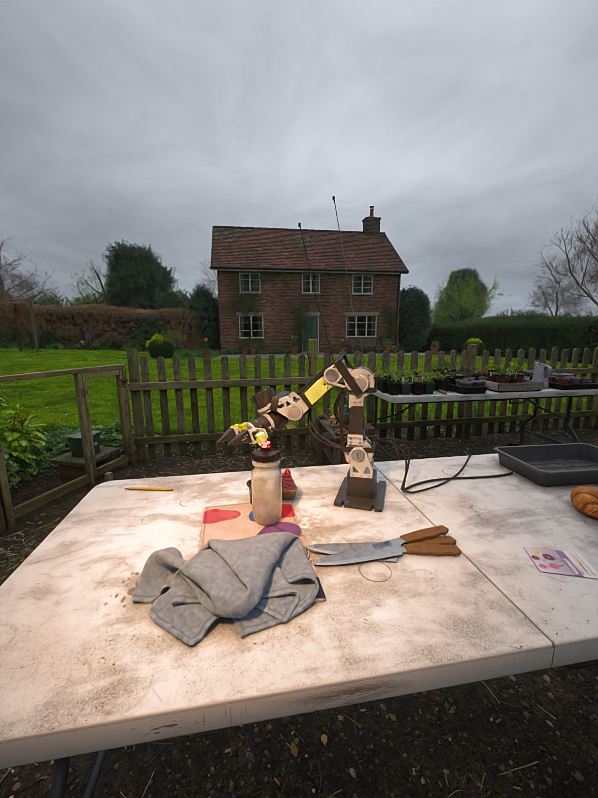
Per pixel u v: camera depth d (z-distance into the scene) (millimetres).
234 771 973
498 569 687
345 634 542
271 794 924
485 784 938
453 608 591
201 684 467
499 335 16693
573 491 929
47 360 11780
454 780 949
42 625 564
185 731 445
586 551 741
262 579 590
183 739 1050
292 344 19065
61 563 716
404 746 1026
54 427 4341
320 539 791
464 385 2596
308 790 931
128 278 23285
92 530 835
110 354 15029
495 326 16915
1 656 510
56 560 725
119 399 3091
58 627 559
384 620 568
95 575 679
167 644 527
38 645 527
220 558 652
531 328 14923
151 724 435
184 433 3341
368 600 611
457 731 1066
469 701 1153
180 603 581
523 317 23837
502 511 908
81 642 532
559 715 1109
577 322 12853
